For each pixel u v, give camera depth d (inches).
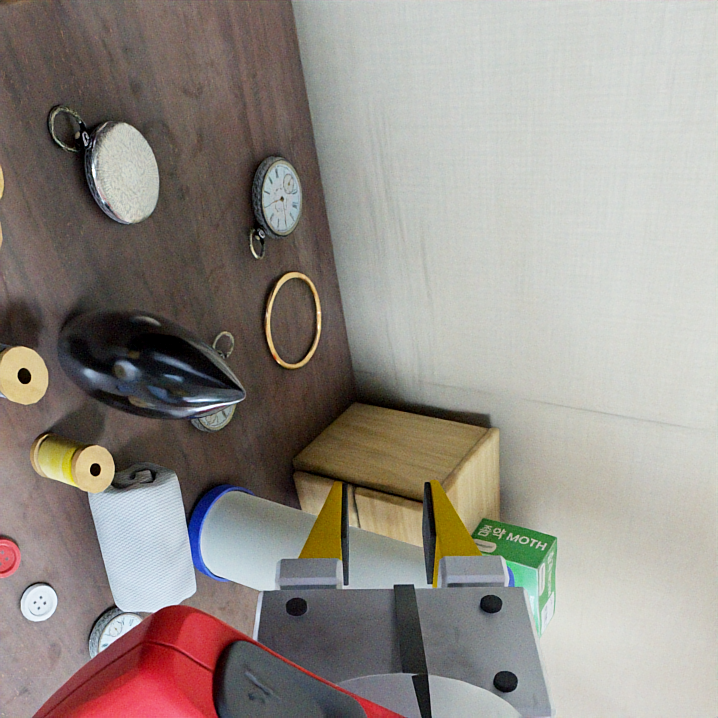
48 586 17.89
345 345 24.62
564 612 28.77
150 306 17.75
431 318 22.80
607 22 15.40
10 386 13.90
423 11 17.13
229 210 18.73
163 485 17.35
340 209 21.92
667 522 23.22
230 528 20.44
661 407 20.66
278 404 22.82
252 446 22.49
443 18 17.00
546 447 23.79
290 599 7.74
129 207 15.96
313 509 24.81
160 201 17.01
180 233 17.75
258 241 19.89
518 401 23.15
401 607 7.43
